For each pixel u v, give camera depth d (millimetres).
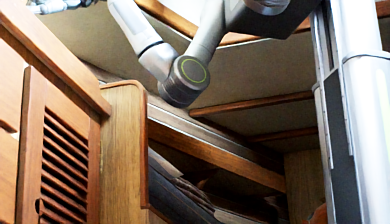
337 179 1700
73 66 1574
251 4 1399
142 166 1664
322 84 1815
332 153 1736
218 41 1931
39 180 1374
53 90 1492
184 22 2597
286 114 3284
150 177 1782
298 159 3685
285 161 3702
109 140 1722
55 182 1436
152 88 2996
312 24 1920
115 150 1707
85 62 2758
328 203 1729
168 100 1813
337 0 1802
